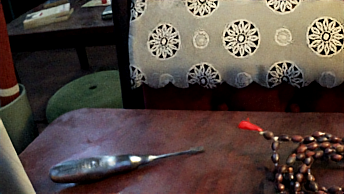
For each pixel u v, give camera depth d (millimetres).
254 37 627
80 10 1668
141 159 542
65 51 3065
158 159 559
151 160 545
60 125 688
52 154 615
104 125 662
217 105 684
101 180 540
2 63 1348
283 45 606
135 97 752
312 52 599
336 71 581
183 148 571
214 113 634
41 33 1521
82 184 539
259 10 618
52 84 2573
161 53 696
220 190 484
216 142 569
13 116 1406
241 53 631
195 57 660
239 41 637
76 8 1713
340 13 569
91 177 527
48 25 1572
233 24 632
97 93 1249
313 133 503
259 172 498
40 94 2477
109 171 531
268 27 617
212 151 553
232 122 604
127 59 738
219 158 537
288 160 464
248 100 653
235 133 579
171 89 703
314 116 577
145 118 659
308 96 619
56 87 2521
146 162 544
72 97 1260
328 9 577
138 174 538
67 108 1208
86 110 718
